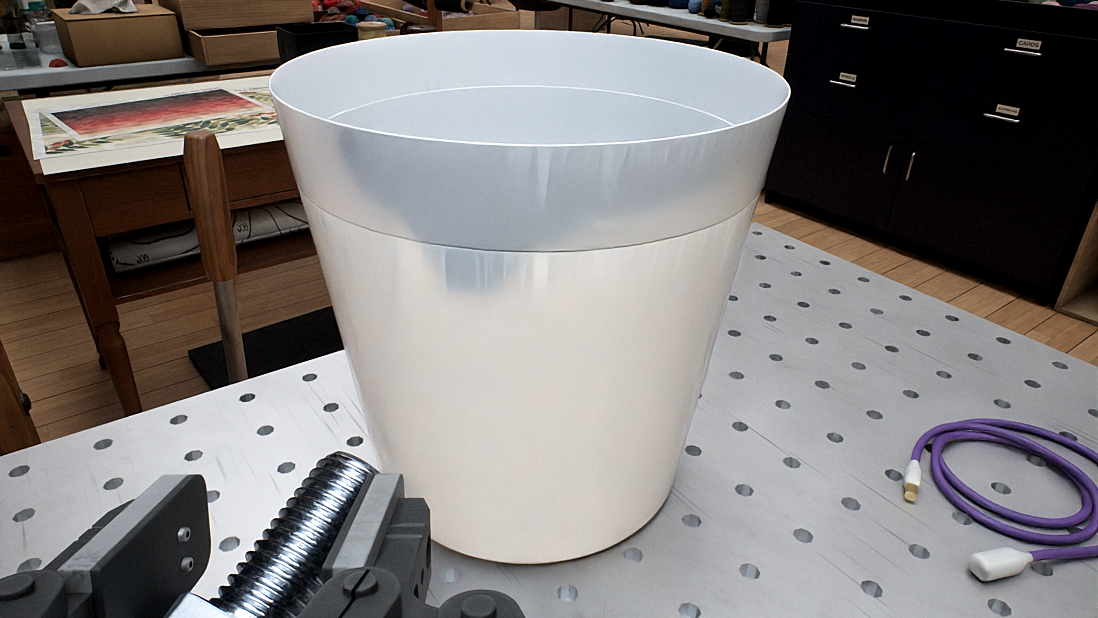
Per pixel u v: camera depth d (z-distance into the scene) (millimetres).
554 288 332
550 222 312
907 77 2707
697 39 7285
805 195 3193
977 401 616
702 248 355
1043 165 2432
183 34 2405
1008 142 2497
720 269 380
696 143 312
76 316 2380
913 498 508
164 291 1590
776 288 787
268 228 1771
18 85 2135
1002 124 2496
